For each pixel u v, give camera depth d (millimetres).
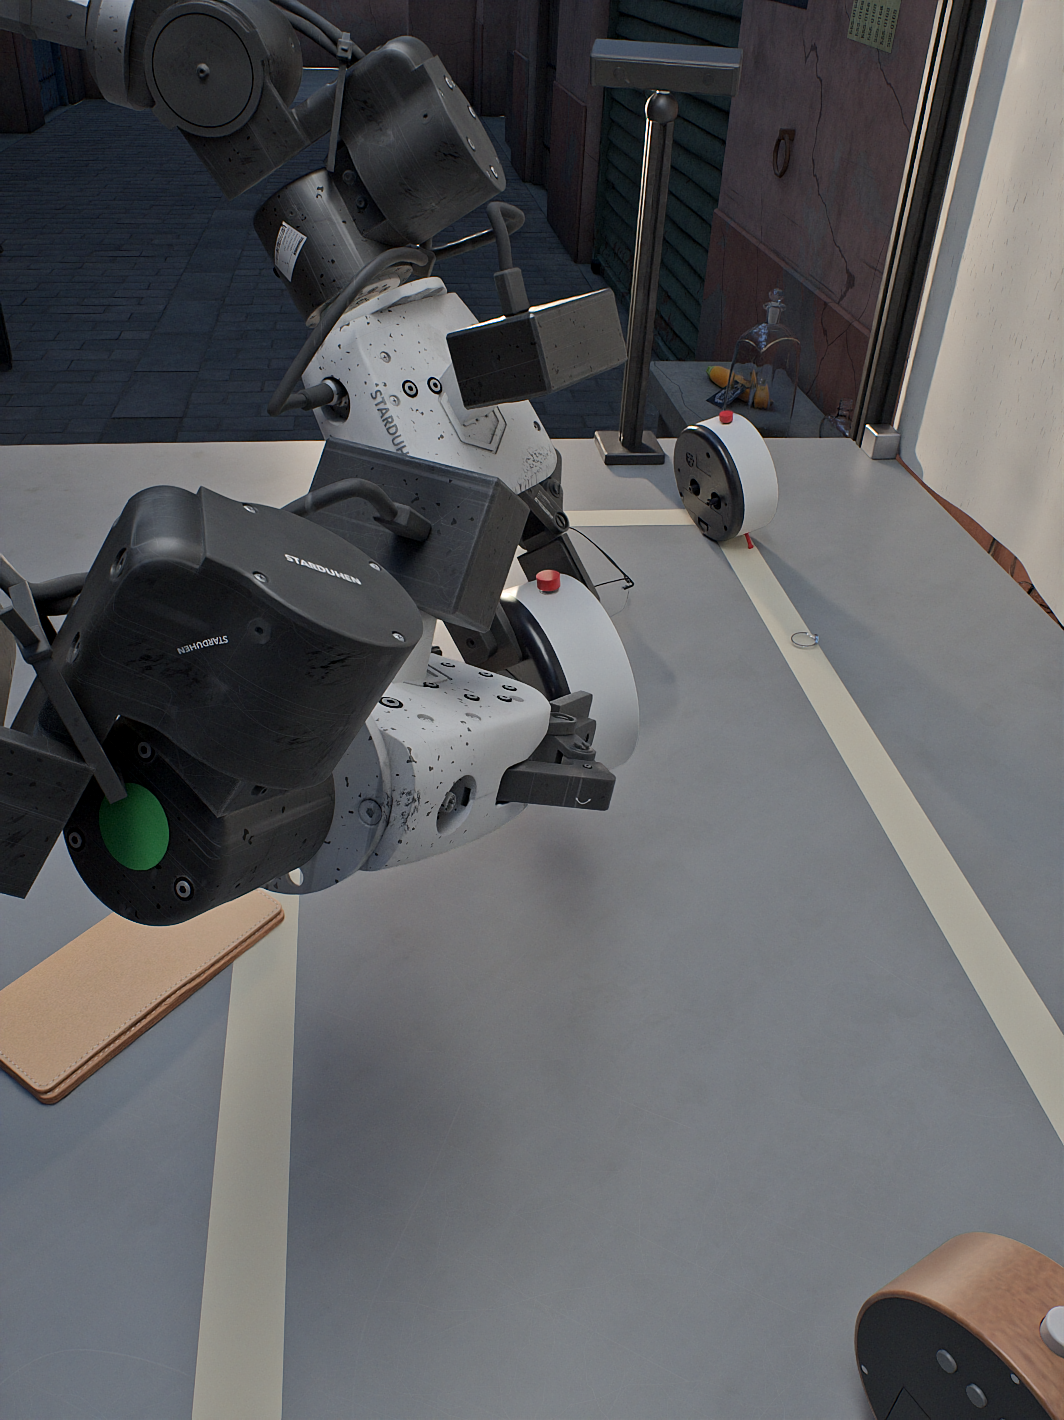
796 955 577
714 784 691
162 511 256
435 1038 525
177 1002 532
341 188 488
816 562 942
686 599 880
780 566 933
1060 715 769
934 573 935
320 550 286
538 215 5596
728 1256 443
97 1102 488
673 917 596
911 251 1049
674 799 677
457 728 354
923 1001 555
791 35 2297
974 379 999
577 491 1039
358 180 485
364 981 551
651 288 1019
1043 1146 489
